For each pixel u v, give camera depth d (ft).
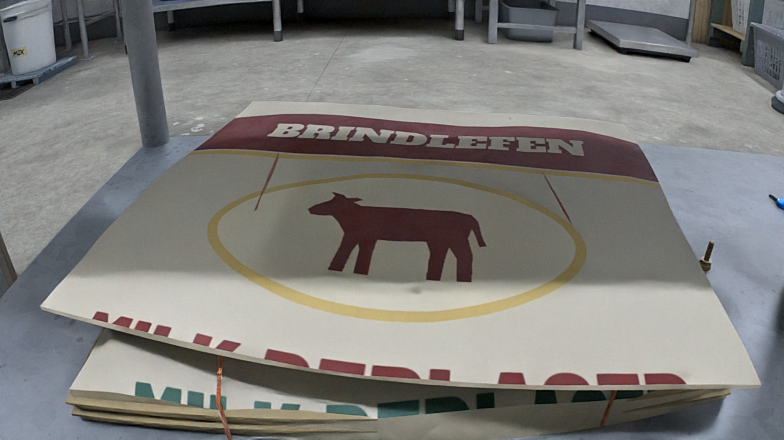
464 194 1.357
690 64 7.832
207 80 6.494
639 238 1.192
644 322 0.925
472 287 1.044
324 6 10.078
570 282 1.041
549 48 7.965
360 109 1.932
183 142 2.375
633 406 1.001
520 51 7.669
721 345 0.870
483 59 7.141
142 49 2.109
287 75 6.492
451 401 0.975
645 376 0.832
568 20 9.921
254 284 1.045
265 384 1.016
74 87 6.849
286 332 0.949
